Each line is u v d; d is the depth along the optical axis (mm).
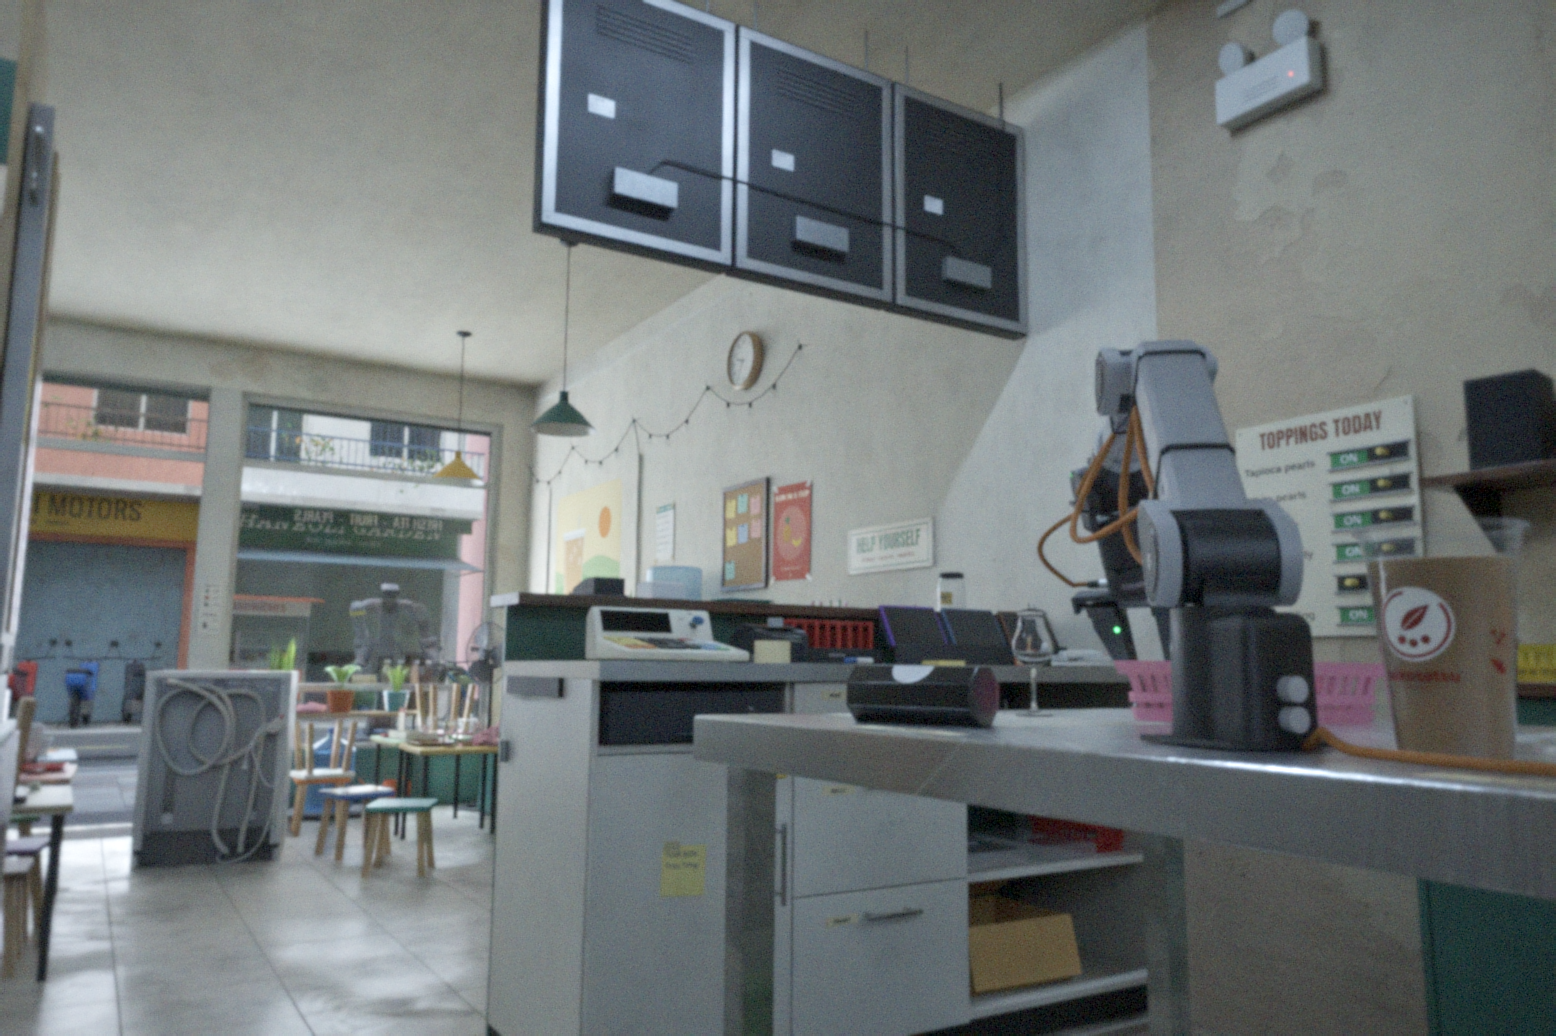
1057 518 3461
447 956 3479
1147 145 3276
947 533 3903
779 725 983
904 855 2535
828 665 2456
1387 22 2678
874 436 4321
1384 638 643
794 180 3179
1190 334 3089
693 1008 2217
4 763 1755
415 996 3059
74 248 5305
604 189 2849
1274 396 2852
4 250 1825
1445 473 2476
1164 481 815
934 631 3125
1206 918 2902
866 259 3290
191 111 3978
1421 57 2601
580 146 2826
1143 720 1111
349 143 4201
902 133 3415
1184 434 834
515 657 2681
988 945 2754
